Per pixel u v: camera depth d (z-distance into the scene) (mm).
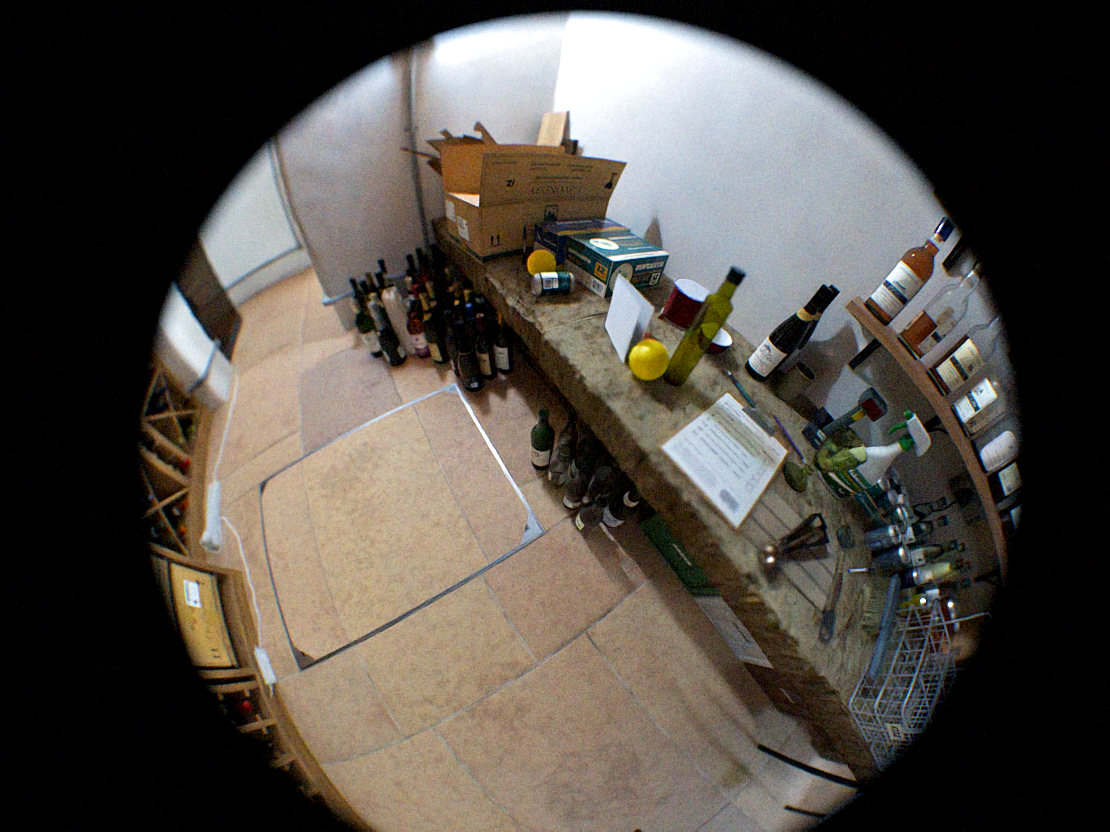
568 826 381
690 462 487
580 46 400
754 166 449
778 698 585
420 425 931
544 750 516
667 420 535
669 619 747
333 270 842
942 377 280
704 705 620
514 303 695
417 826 286
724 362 681
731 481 481
